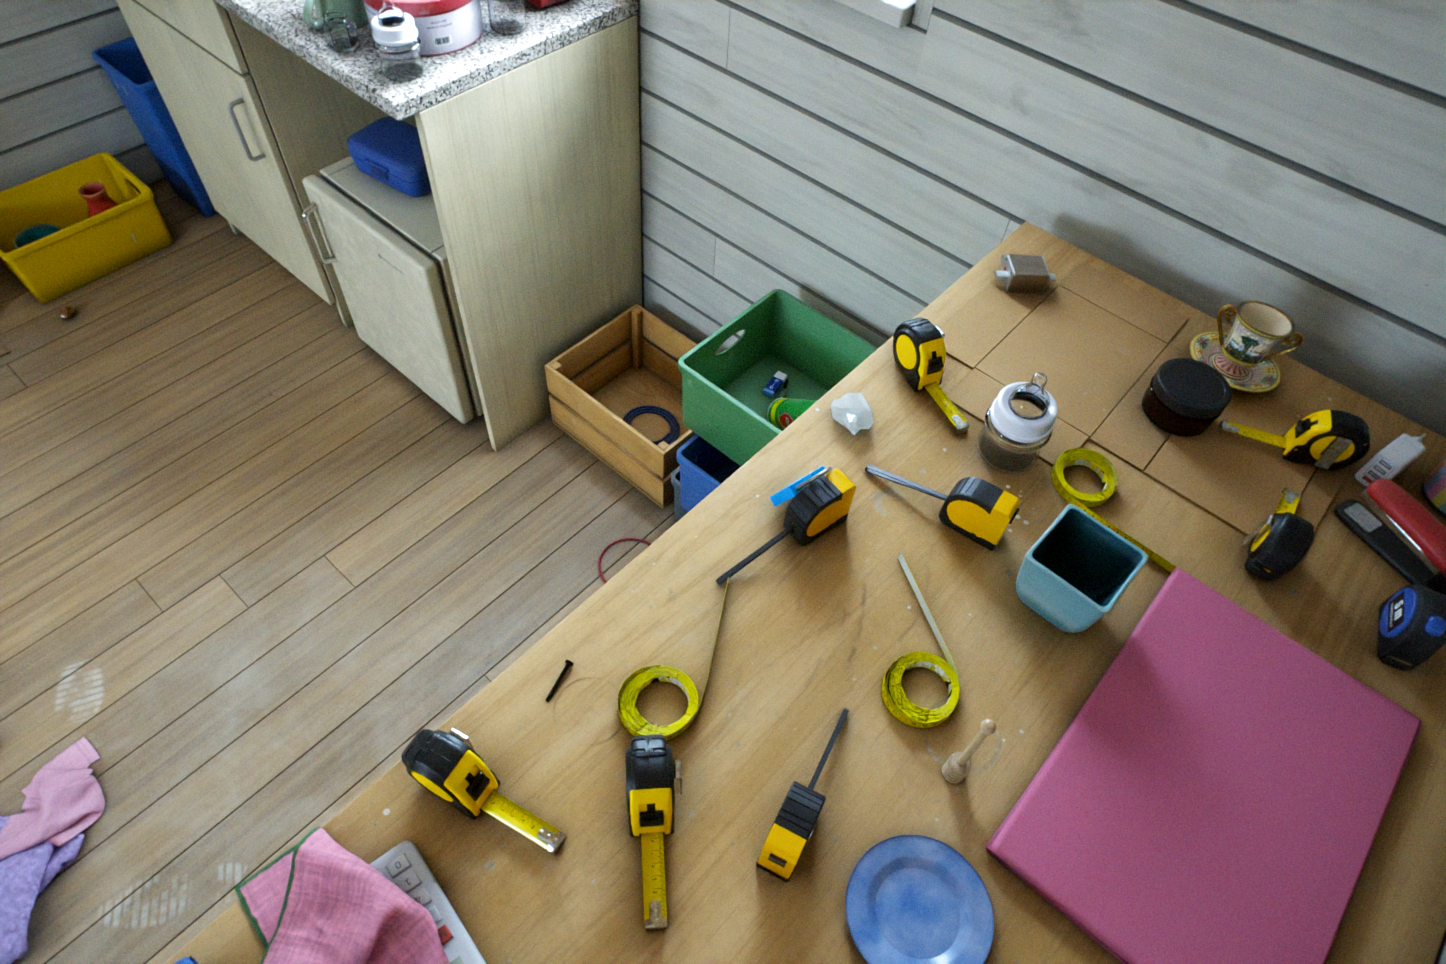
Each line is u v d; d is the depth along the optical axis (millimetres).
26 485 1993
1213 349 1110
